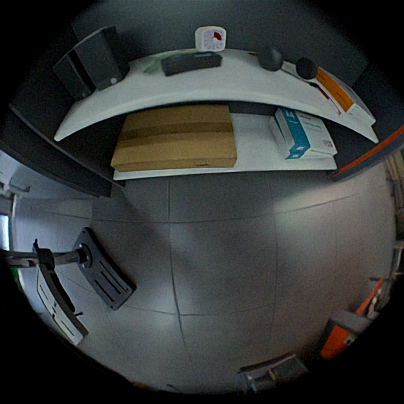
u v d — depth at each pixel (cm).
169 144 41.6
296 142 39.5
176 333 32.7
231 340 31.1
